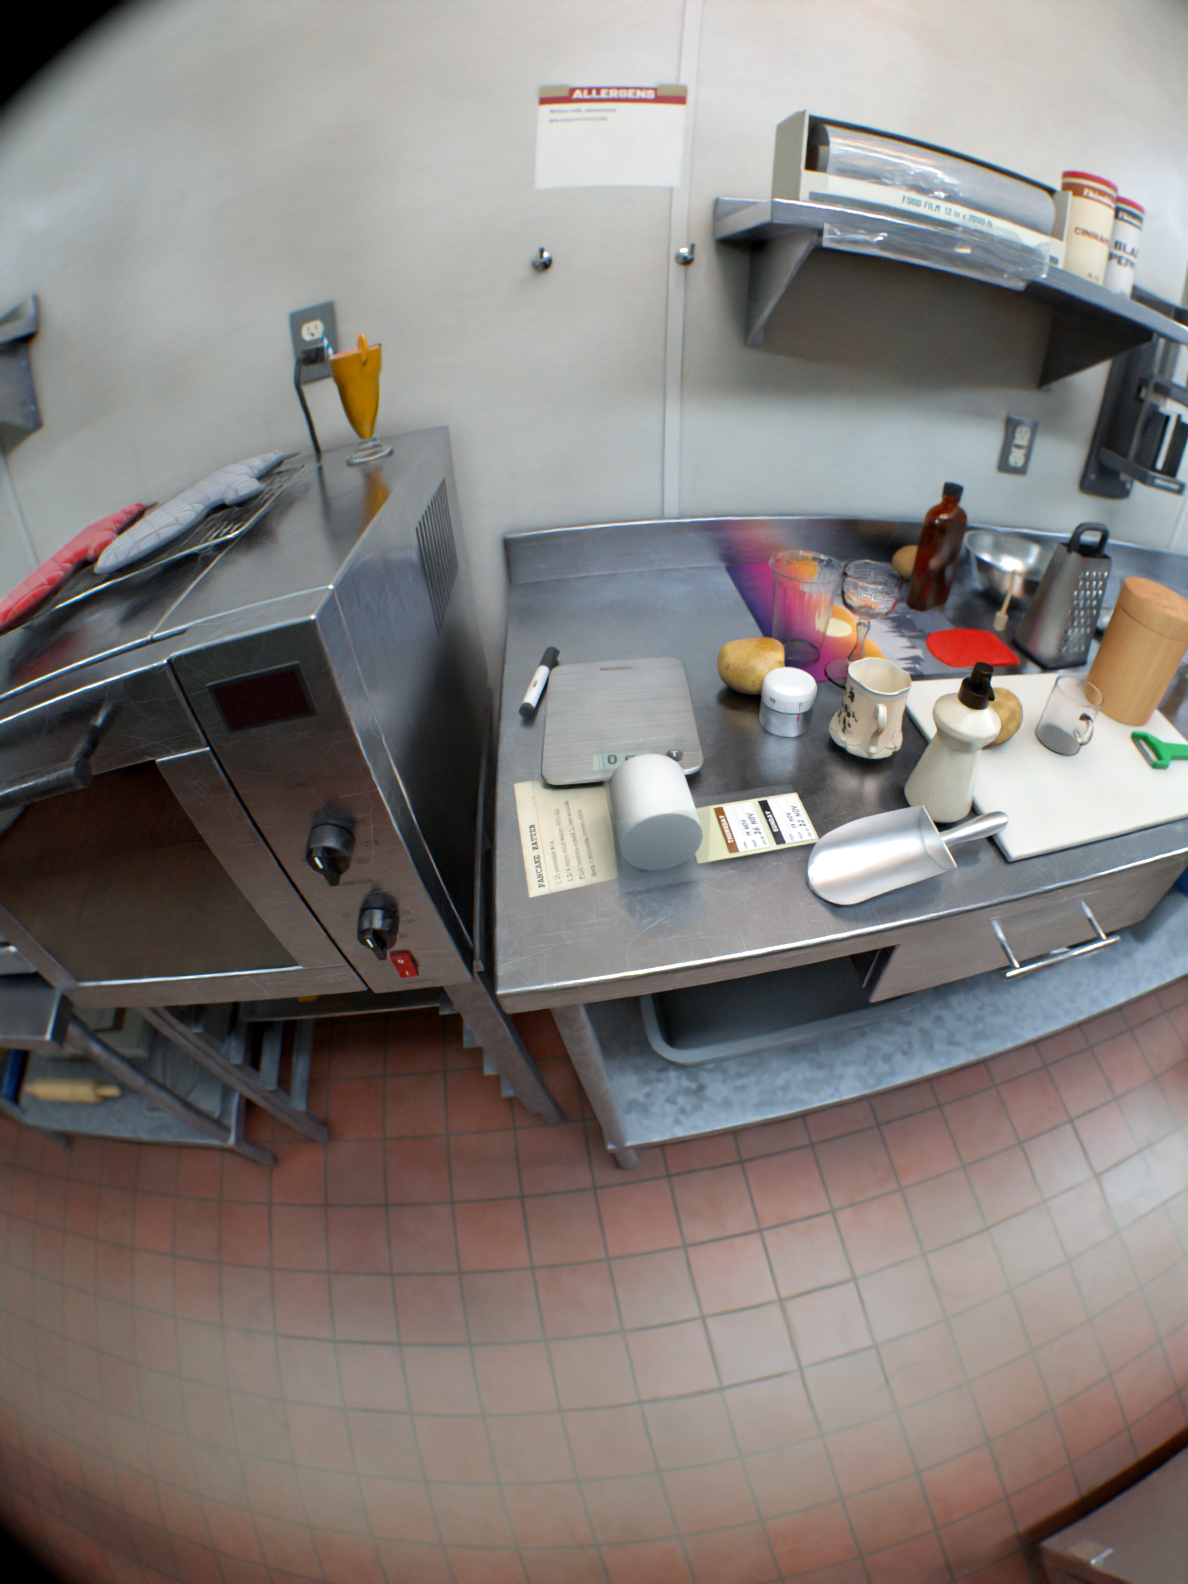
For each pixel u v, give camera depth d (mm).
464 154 454
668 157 526
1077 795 663
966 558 1122
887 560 1094
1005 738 685
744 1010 1204
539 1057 1322
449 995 774
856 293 732
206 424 597
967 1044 1167
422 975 618
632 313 703
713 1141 1220
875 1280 1016
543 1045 1344
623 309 695
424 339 646
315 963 563
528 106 421
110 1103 856
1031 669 872
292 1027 1282
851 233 474
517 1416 771
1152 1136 1199
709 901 553
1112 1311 913
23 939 406
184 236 364
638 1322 942
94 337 392
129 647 317
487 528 893
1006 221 464
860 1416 812
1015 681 821
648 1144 1021
